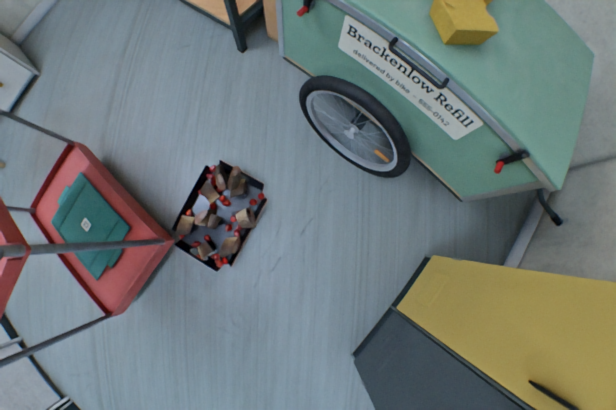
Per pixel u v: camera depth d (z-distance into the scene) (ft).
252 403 3.483
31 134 3.876
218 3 3.442
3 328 3.267
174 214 3.762
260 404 3.484
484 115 1.605
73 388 3.402
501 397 1.221
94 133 3.882
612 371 0.706
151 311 3.606
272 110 3.941
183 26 4.106
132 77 3.992
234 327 3.609
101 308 2.879
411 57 1.727
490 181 2.171
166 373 3.505
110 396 3.420
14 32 3.804
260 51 4.051
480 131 1.803
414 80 1.909
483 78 1.542
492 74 1.548
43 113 3.922
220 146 3.874
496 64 1.560
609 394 0.653
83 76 4.001
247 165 3.849
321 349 3.592
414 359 2.293
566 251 2.659
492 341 1.619
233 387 3.507
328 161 3.870
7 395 2.422
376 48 1.898
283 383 3.528
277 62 4.031
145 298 3.625
